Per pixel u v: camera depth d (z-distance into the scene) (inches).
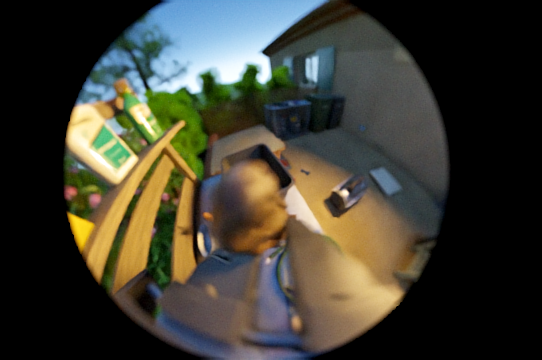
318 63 66.81
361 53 30.86
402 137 33.01
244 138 51.72
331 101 63.43
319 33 44.47
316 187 50.78
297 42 70.55
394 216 25.57
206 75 56.69
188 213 15.57
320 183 51.77
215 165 40.88
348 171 51.87
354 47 31.82
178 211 13.31
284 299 6.97
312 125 85.04
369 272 17.51
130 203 17.09
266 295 7.66
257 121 87.02
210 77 58.91
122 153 4.39
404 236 17.99
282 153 75.27
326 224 36.86
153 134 8.51
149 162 5.74
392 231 22.33
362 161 53.81
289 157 70.91
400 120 30.75
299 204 15.59
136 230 5.65
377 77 31.93
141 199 7.56
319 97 61.72
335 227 34.65
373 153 55.75
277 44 91.28
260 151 21.62
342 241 29.75
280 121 76.09
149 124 7.81
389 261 16.01
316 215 40.99
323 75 71.19
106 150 3.10
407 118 25.86
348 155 60.63
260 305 6.84
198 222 16.42
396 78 21.40
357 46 29.60
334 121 81.51
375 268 17.32
